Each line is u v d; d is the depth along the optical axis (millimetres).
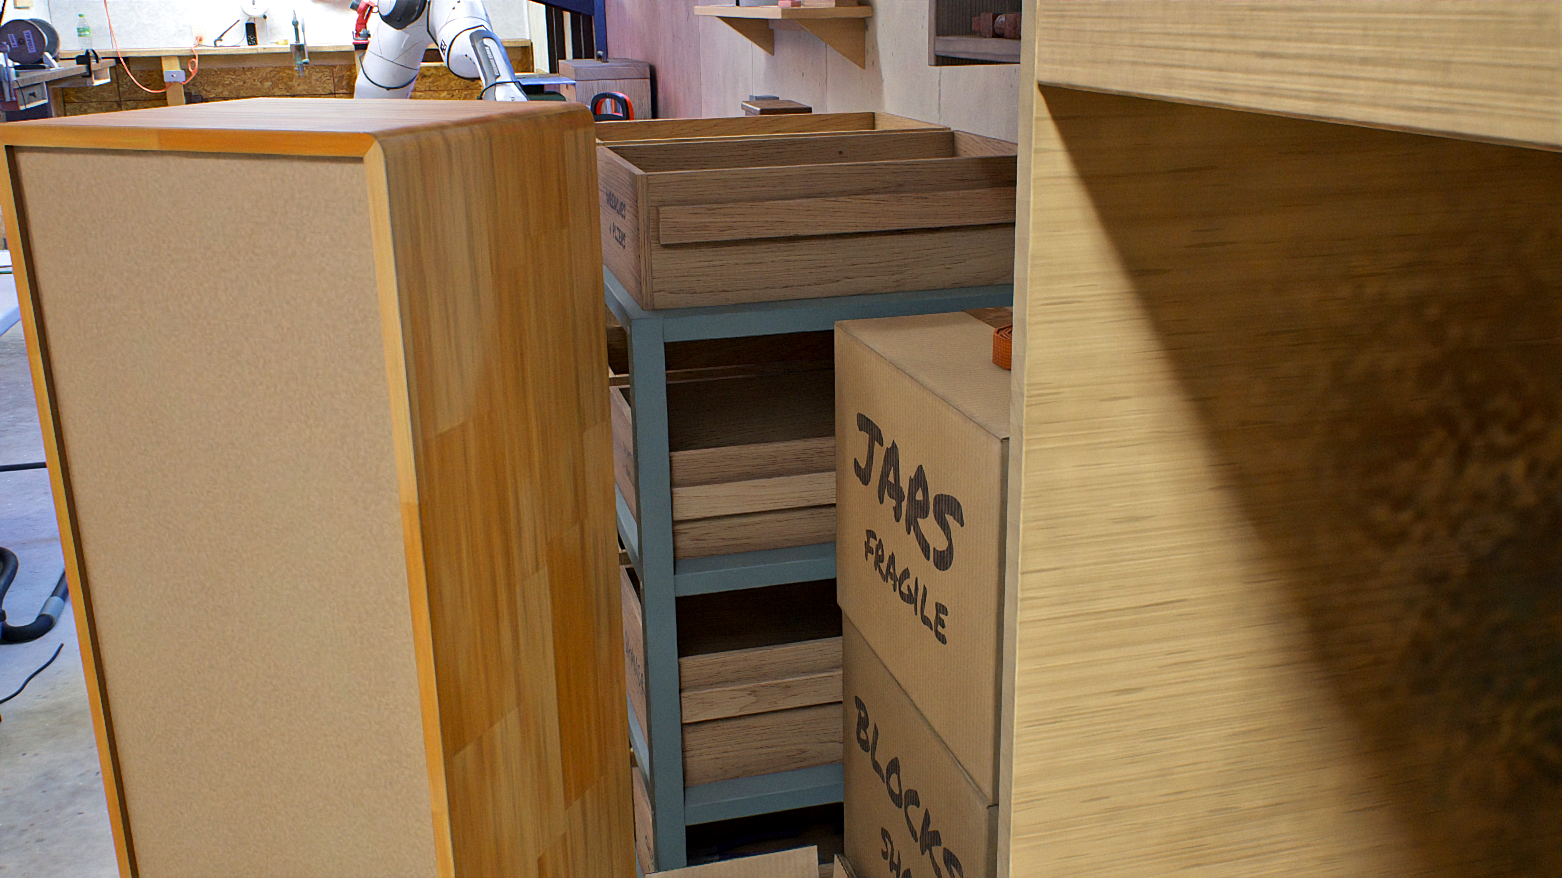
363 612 1460
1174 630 505
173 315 1451
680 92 4168
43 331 1530
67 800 2482
